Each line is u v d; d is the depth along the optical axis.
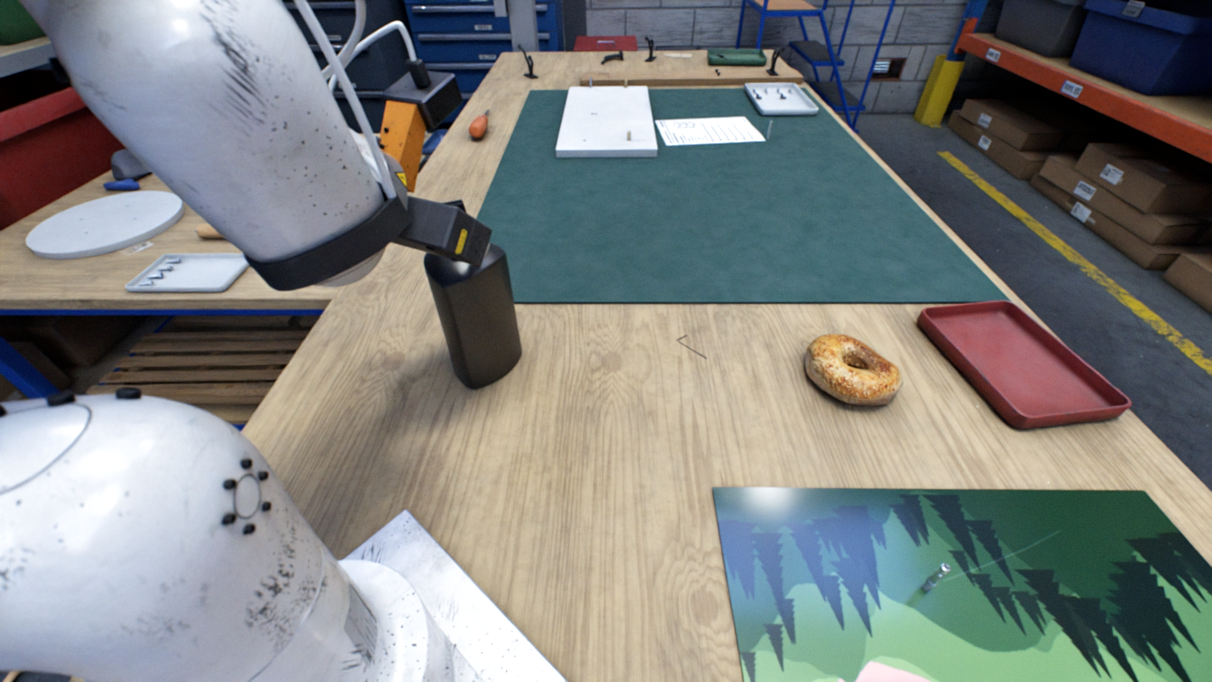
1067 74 2.450
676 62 1.556
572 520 0.428
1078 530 0.413
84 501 0.134
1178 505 0.431
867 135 3.356
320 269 0.263
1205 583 0.381
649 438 0.491
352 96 0.236
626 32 3.350
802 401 0.524
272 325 1.660
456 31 3.003
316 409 0.524
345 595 0.238
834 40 3.362
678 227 0.788
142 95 0.173
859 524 0.419
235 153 0.197
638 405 0.522
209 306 1.066
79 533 0.132
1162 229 2.106
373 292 0.676
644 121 1.105
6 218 1.439
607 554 0.405
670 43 3.388
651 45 1.569
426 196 0.889
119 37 0.164
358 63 2.842
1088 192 2.416
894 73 3.492
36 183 1.453
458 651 0.343
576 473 0.462
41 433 0.140
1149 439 0.482
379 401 0.531
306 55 0.208
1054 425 0.494
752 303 0.646
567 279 0.687
